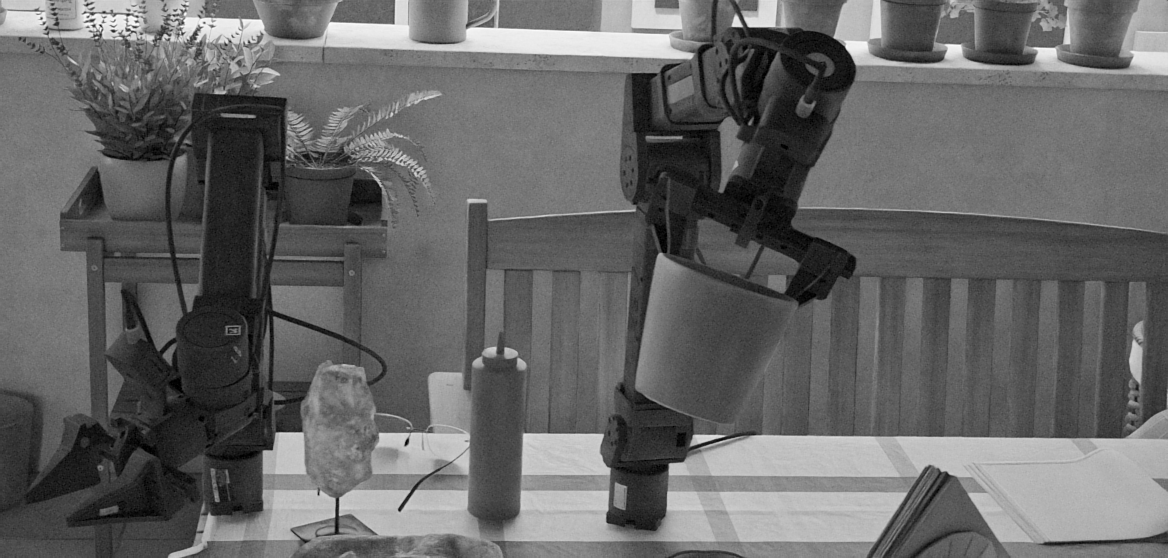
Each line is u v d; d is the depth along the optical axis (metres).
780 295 1.237
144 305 3.598
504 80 3.539
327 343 3.663
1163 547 1.759
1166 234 2.602
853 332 2.566
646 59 3.537
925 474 1.581
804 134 1.234
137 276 3.129
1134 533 1.780
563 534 1.715
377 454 1.881
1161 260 2.604
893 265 2.559
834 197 3.686
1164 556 1.739
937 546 1.566
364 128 3.237
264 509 1.734
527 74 3.541
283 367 3.668
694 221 1.629
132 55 3.123
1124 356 2.617
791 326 2.555
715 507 1.795
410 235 3.613
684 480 1.857
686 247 1.633
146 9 3.477
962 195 3.714
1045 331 3.827
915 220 2.557
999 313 3.803
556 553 1.674
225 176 1.644
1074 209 3.751
